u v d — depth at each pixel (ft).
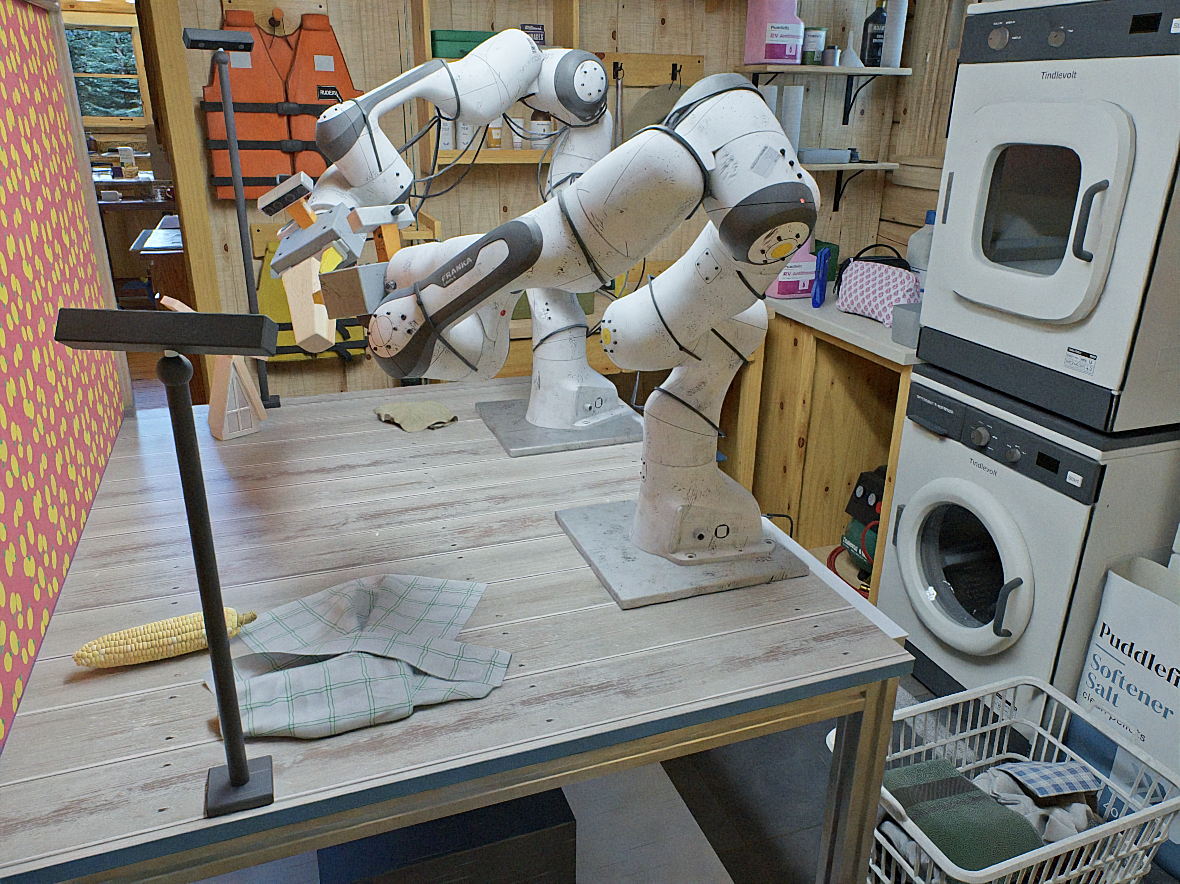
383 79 8.807
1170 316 5.770
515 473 5.367
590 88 5.110
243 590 4.064
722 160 2.991
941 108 10.430
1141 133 5.486
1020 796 6.063
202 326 2.309
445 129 8.765
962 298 7.033
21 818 2.789
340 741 3.130
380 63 8.749
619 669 3.546
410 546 4.481
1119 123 5.505
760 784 6.905
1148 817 5.446
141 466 5.378
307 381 9.566
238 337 2.298
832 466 9.948
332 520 4.740
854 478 10.122
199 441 5.774
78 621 3.811
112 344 2.332
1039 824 5.796
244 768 2.862
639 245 3.049
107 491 5.038
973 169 6.618
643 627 3.830
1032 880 5.262
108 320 2.326
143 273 21.512
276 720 3.143
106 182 19.955
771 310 9.201
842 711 3.656
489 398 6.687
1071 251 5.898
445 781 3.025
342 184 4.878
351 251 4.458
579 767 3.274
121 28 28.034
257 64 8.091
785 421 9.837
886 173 11.277
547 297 5.832
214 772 2.927
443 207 9.430
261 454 5.584
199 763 3.021
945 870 5.051
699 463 4.197
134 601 3.965
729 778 6.960
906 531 7.788
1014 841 5.476
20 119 4.345
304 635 3.722
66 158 5.308
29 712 3.257
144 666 3.521
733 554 4.285
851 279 8.948
